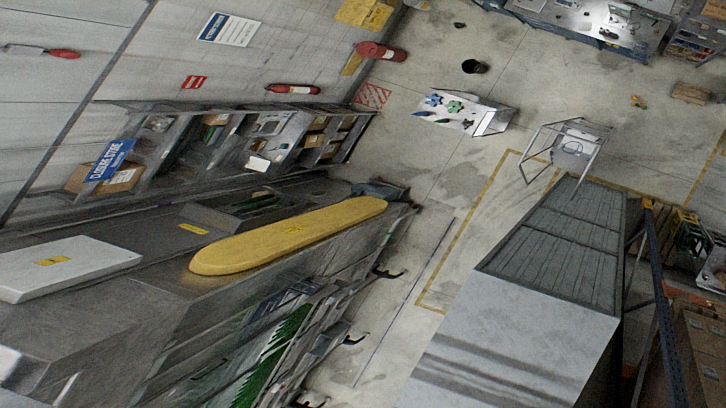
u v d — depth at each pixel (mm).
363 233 3323
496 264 1784
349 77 3964
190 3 2360
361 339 3878
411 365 3955
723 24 2365
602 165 4115
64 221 2211
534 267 1871
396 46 4213
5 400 1149
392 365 3955
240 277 2222
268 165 3219
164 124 2416
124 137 2199
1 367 1485
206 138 2750
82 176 2231
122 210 2455
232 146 3146
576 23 3320
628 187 4097
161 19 2270
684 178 4105
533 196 4089
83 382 1657
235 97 2947
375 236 3578
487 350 1633
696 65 4091
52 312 1680
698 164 4117
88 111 2186
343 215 3145
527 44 4216
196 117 2757
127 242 2208
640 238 3916
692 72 4194
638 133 4142
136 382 1920
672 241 3914
